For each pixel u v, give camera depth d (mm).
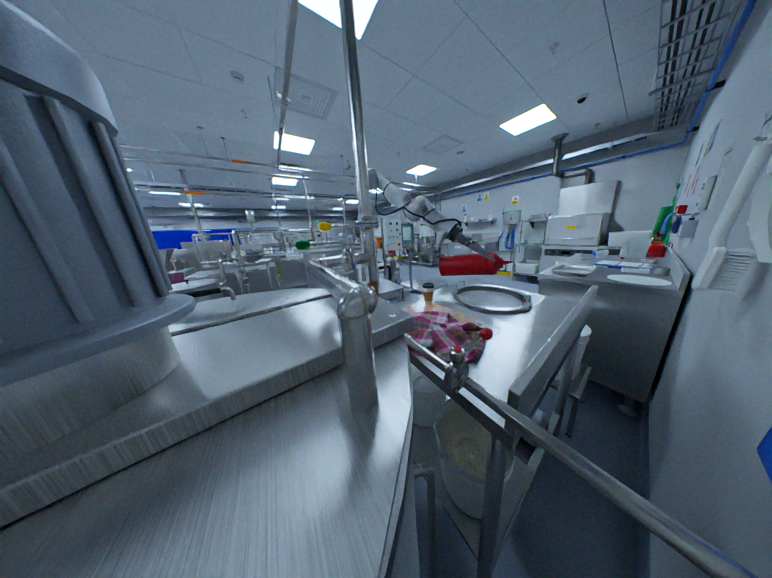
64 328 166
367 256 572
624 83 2063
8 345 146
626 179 3033
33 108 157
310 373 264
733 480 373
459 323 716
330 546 122
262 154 3255
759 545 292
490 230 5048
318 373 271
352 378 202
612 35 1516
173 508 144
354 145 506
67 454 157
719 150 1083
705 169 1297
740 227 611
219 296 1847
